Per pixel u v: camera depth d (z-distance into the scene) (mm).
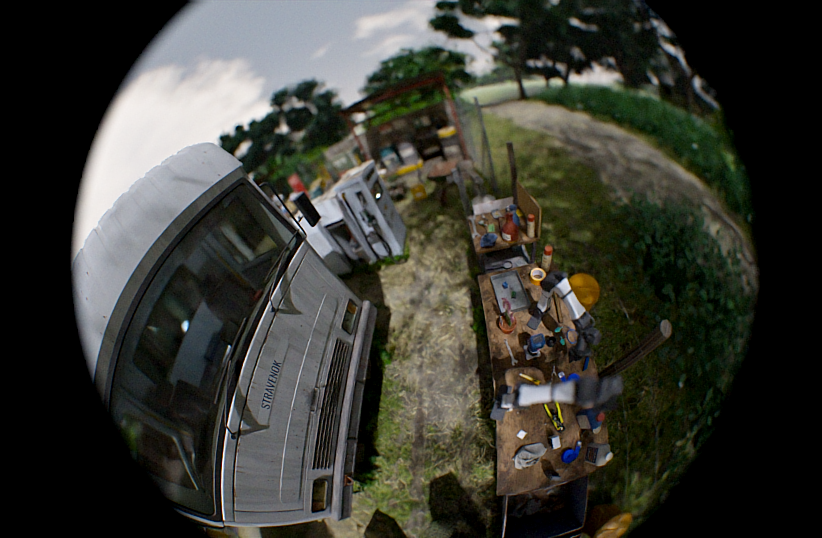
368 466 1275
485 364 1737
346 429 1150
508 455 609
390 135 6473
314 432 932
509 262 1906
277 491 413
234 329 906
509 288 1292
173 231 495
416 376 1895
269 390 787
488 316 1219
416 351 2103
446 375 1801
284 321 1067
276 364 905
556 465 454
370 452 1393
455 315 2249
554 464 464
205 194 697
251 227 8131
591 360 745
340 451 1003
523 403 474
